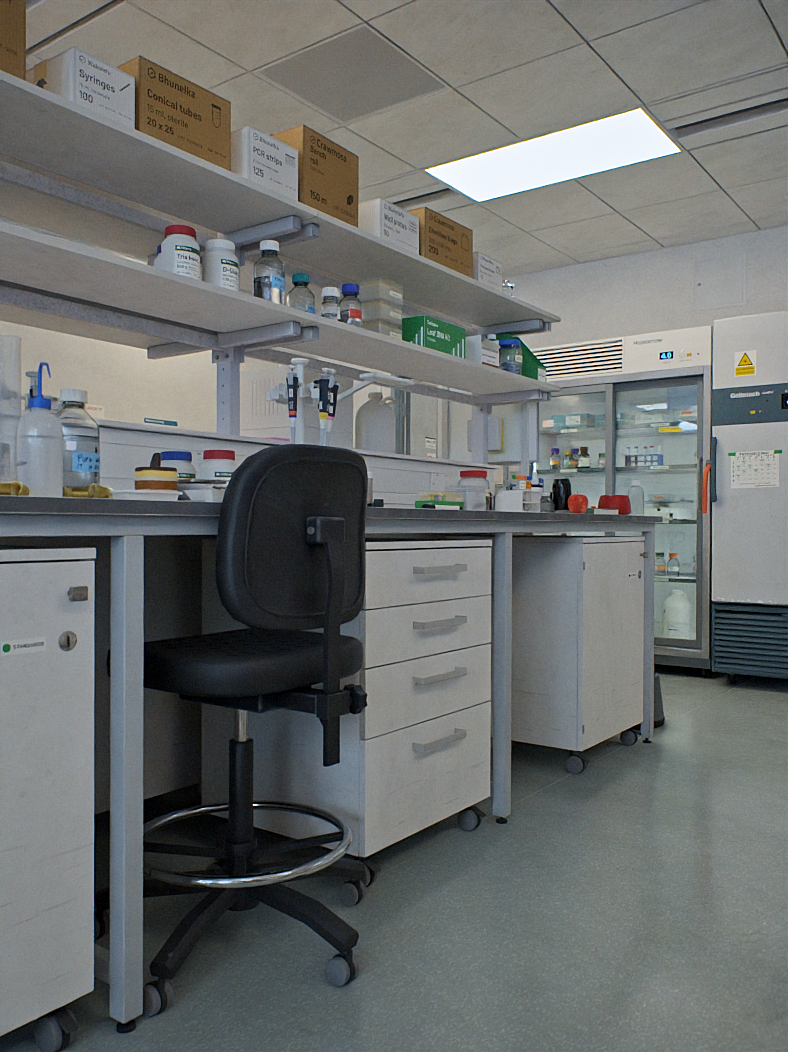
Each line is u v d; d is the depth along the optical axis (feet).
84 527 4.596
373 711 6.732
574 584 9.875
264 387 11.065
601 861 7.373
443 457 13.546
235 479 5.111
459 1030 4.896
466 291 10.648
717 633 15.469
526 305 11.395
